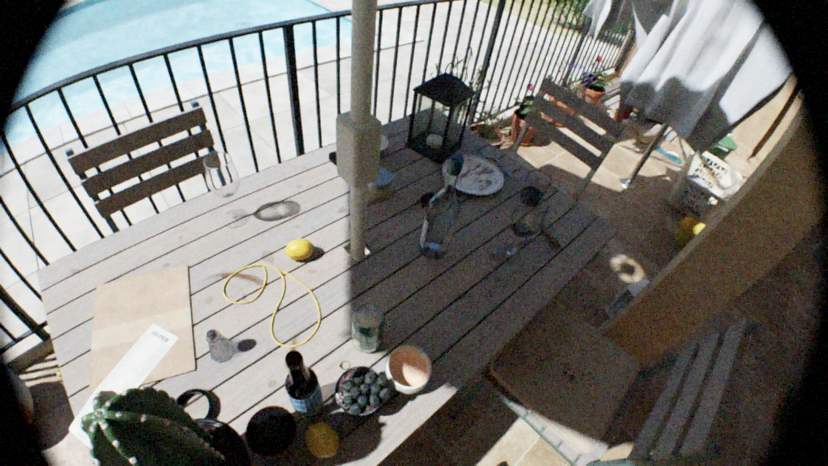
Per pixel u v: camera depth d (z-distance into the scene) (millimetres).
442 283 912
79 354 677
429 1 1606
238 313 793
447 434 1366
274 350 758
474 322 851
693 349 929
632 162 2800
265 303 818
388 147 1258
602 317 1801
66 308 735
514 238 1045
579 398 1020
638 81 1607
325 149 1209
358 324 691
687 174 2722
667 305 1205
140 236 891
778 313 1958
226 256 886
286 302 826
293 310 815
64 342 686
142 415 315
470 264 963
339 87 1604
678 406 777
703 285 1077
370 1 500
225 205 995
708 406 682
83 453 1121
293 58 1354
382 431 675
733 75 1356
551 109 1582
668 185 2665
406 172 1181
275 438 569
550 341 1120
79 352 680
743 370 1675
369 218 1028
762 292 2057
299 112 1535
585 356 1101
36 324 1241
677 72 1466
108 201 1032
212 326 765
